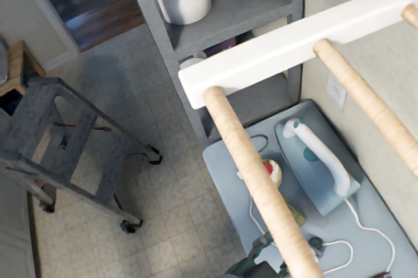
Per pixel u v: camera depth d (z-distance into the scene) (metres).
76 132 1.507
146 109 2.192
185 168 1.900
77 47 2.642
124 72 2.430
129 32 2.685
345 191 0.665
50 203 1.865
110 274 1.646
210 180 1.830
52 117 1.698
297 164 0.760
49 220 1.885
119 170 1.635
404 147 0.163
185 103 0.791
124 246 1.717
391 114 0.173
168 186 1.860
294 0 0.662
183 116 2.100
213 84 0.207
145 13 0.557
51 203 1.882
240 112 0.982
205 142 0.960
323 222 0.728
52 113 1.610
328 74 0.753
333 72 0.203
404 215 0.659
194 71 0.211
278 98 0.983
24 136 1.260
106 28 2.791
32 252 1.790
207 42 0.668
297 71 0.864
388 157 0.640
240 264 0.337
